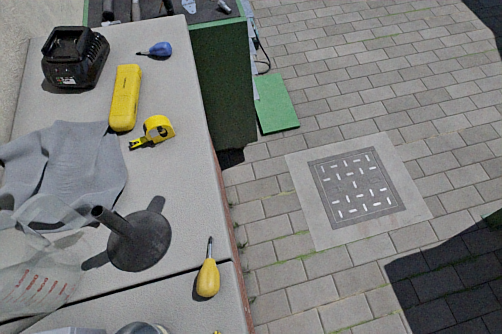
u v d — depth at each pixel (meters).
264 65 1.932
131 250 0.477
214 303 0.472
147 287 0.482
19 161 0.593
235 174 1.535
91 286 0.482
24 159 0.595
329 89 1.833
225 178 1.523
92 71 0.676
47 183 0.568
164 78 0.713
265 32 2.096
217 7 0.951
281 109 1.719
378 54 1.993
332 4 2.265
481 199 1.477
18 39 0.736
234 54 1.016
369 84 1.857
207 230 0.530
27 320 0.458
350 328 1.194
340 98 1.797
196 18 0.922
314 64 1.941
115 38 0.783
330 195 1.479
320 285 1.273
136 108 0.654
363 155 1.597
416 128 1.691
